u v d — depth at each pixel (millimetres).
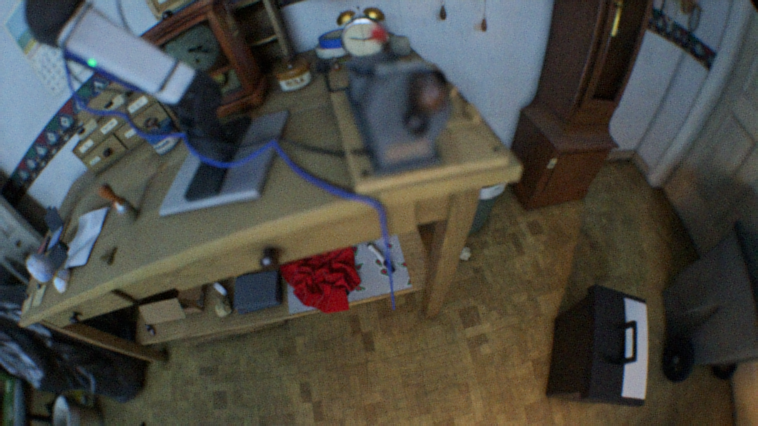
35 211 771
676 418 460
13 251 701
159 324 997
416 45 635
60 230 541
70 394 1176
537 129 792
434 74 322
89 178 664
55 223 542
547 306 879
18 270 819
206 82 291
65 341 712
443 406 830
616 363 496
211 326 936
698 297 452
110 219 465
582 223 975
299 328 1067
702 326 407
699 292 448
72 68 389
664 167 771
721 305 311
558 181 890
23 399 707
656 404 543
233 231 342
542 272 939
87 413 953
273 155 393
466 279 1006
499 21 528
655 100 613
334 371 965
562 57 529
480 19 533
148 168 510
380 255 895
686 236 742
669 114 586
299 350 1027
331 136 386
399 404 867
